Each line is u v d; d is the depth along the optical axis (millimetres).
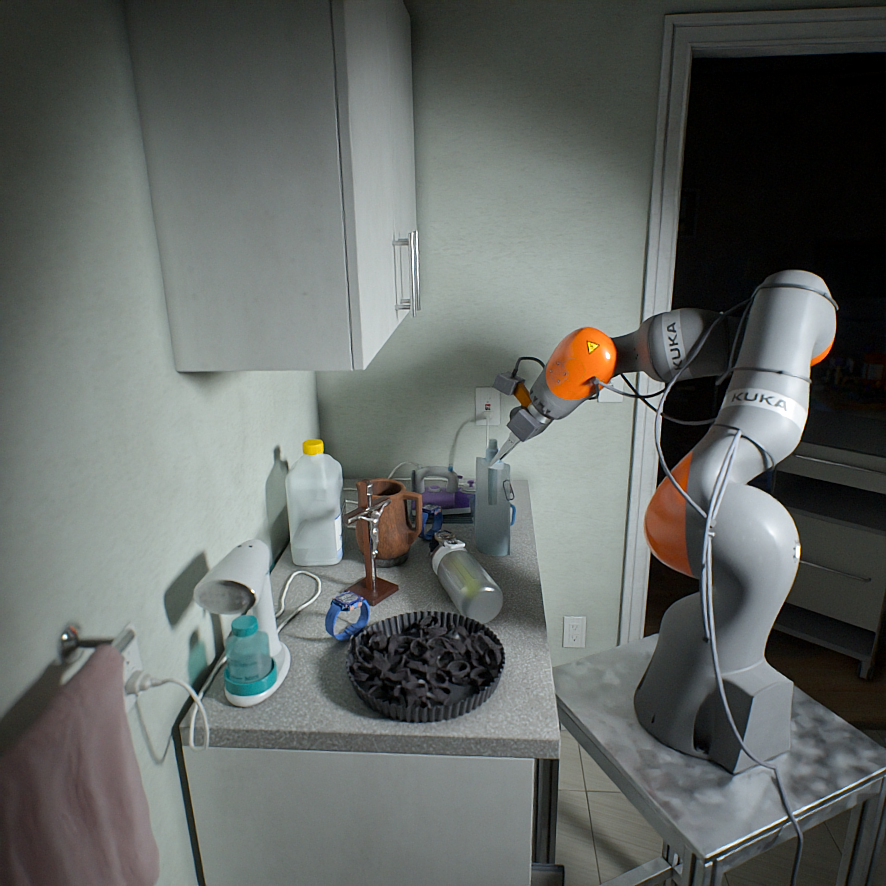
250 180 1036
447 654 1282
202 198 1049
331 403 2069
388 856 1179
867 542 2442
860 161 6451
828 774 1137
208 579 1076
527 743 1084
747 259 6657
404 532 1580
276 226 1055
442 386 2029
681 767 1157
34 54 786
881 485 2368
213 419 1294
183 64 992
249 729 1113
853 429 2582
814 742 1204
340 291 1079
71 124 855
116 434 961
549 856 1519
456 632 1319
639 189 1824
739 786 1118
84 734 741
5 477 742
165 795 1110
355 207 1041
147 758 1052
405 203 1630
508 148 1814
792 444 1169
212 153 1028
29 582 781
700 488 1137
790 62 5859
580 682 1366
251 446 1499
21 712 769
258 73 989
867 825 1197
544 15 1713
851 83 4666
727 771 1147
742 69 6138
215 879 1223
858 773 1138
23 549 771
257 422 1537
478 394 2024
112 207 948
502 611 1416
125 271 982
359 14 1065
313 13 961
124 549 983
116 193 958
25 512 774
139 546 1025
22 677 771
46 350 809
